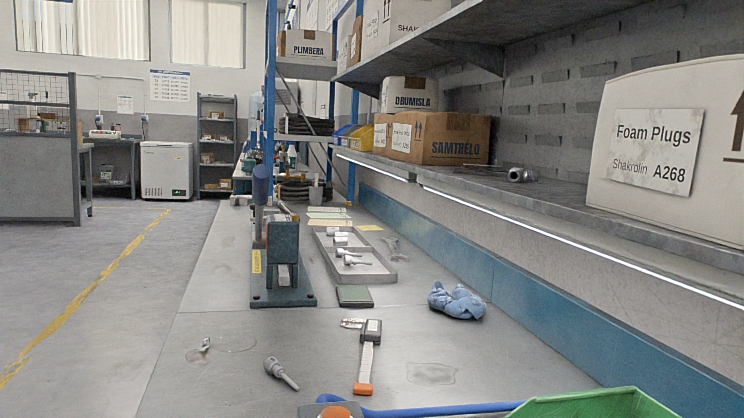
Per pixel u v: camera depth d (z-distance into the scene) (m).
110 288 3.519
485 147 0.949
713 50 0.507
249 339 0.739
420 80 1.122
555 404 0.481
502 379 0.659
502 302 0.916
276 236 0.918
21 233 4.957
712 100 0.325
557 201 0.489
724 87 0.316
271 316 0.832
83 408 2.068
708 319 0.529
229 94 7.857
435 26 0.784
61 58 7.238
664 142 0.365
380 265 1.173
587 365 0.684
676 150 0.353
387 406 0.579
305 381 0.626
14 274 3.708
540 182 0.690
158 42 7.499
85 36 7.295
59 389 2.200
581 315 0.698
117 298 3.334
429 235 1.296
